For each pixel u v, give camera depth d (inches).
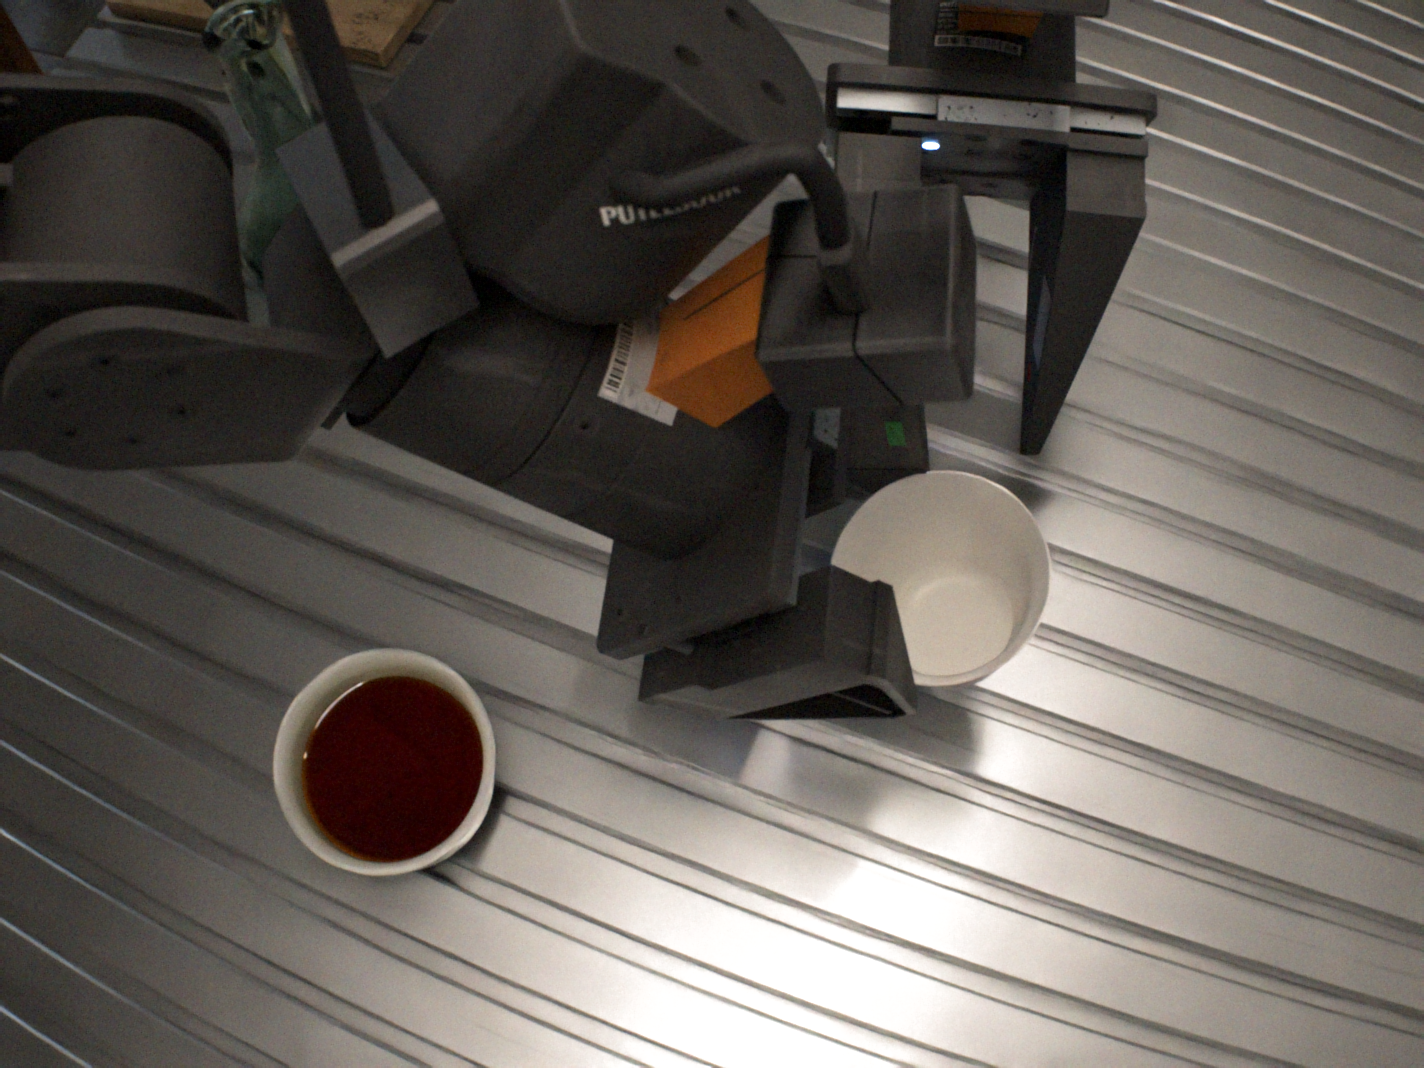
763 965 17.99
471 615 20.30
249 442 10.24
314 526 21.02
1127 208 14.59
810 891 18.41
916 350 10.07
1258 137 23.99
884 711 15.52
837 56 24.91
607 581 14.27
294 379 9.71
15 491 21.98
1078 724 19.34
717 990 18.30
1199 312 22.28
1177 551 20.41
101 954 18.06
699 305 11.69
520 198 9.46
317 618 20.55
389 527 20.94
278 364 9.47
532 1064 17.44
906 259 10.41
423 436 11.51
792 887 18.45
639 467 12.15
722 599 12.39
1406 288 22.75
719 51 9.70
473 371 11.10
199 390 9.40
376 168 8.52
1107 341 22.05
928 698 19.56
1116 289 22.62
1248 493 20.80
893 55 15.76
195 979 17.93
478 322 10.99
